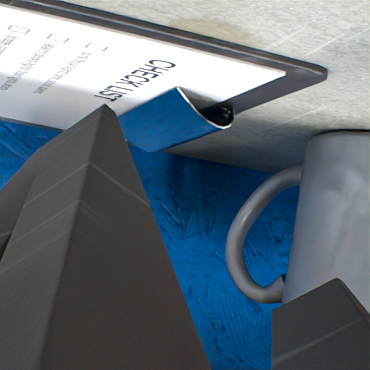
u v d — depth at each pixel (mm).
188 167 637
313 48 370
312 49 372
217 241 638
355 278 470
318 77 396
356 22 334
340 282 124
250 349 636
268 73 397
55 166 91
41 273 63
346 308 122
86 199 75
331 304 123
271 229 649
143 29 367
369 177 478
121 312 64
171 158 635
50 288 59
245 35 367
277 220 650
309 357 122
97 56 409
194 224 635
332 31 347
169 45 379
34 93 495
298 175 524
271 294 518
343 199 481
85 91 475
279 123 503
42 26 377
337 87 419
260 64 391
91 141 90
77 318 57
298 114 478
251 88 424
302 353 123
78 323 57
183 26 368
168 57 395
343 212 480
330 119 478
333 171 488
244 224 534
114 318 62
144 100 476
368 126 480
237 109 472
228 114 465
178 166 636
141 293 69
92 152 85
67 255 63
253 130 529
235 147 582
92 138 91
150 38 377
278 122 501
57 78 457
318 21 339
